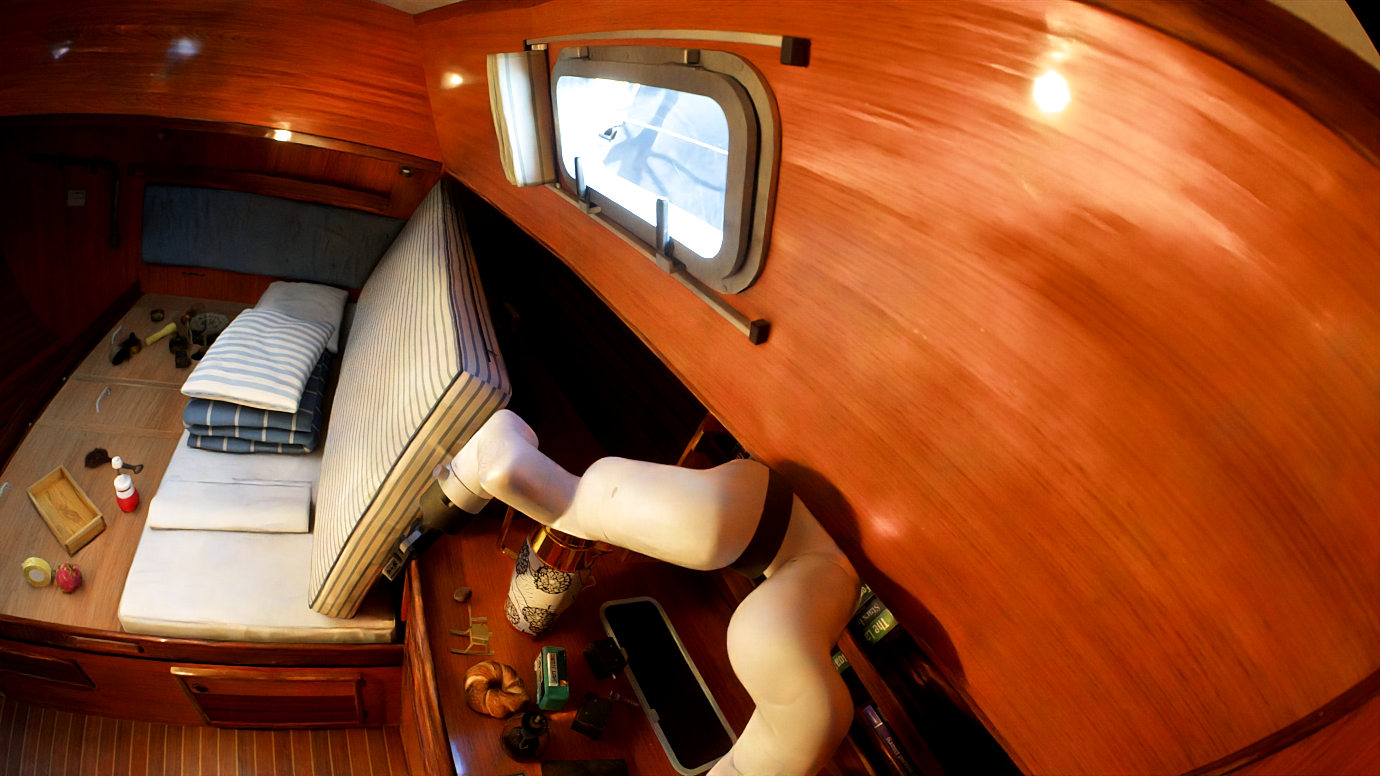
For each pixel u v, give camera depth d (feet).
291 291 5.400
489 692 2.282
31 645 1.384
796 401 1.450
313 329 4.254
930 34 0.561
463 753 2.040
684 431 4.219
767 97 0.941
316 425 4.039
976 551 1.014
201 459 3.188
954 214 0.735
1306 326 0.243
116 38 1.273
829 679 1.019
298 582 3.029
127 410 3.257
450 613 2.654
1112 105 0.380
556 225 2.705
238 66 2.307
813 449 1.472
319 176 5.178
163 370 3.925
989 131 0.585
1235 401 0.387
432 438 2.352
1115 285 0.520
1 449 1.742
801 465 1.566
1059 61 0.409
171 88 2.018
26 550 1.663
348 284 6.414
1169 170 0.355
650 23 1.146
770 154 1.036
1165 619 0.576
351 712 3.587
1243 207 0.275
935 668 2.537
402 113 3.482
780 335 1.383
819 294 1.165
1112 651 0.705
